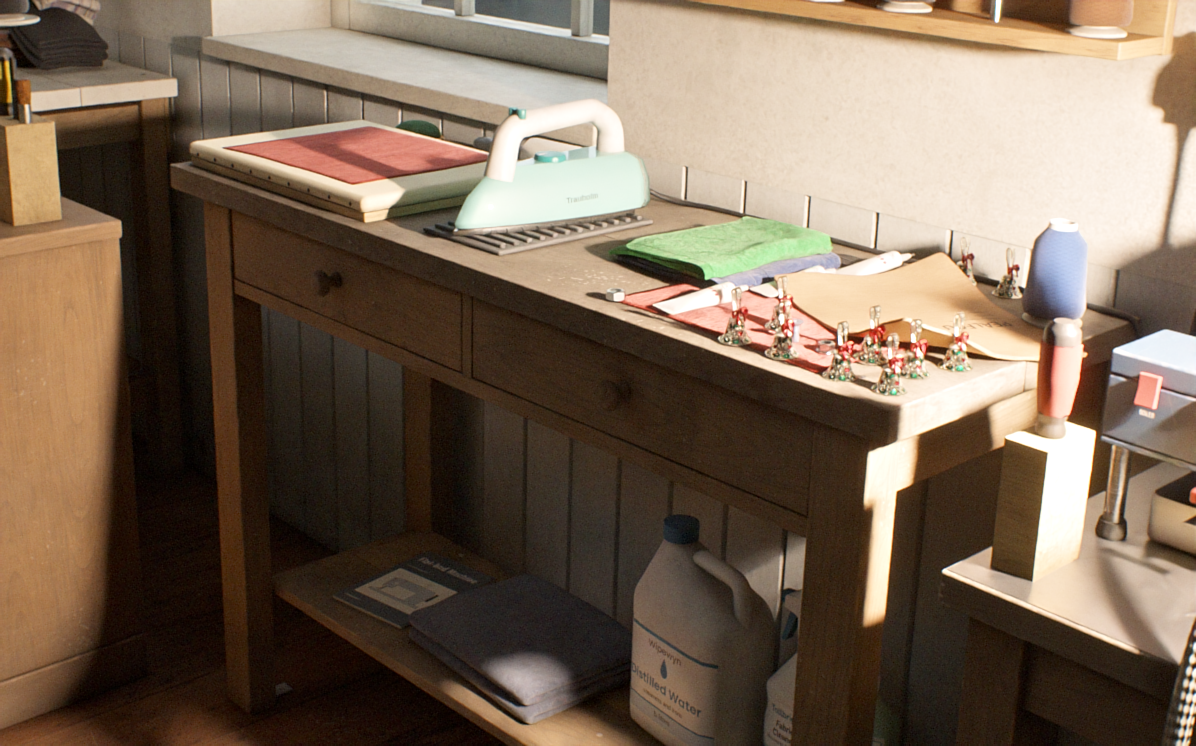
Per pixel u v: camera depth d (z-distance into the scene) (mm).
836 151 2034
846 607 1575
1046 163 1816
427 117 2646
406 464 2746
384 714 2577
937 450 1624
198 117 3196
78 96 3052
